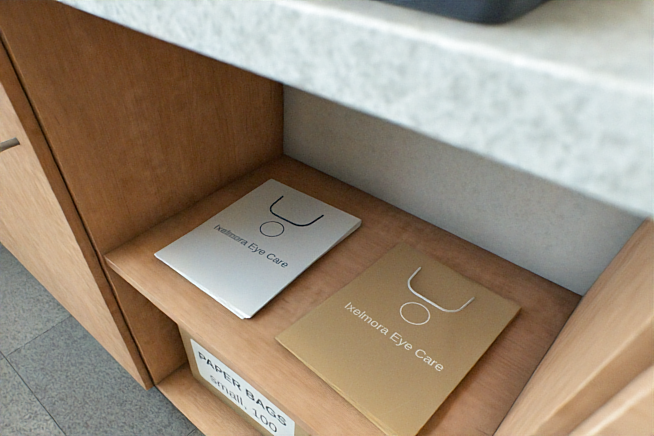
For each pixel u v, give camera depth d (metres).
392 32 0.134
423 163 0.599
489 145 0.133
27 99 0.445
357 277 0.561
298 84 0.171
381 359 0.478
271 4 0.158
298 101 0.690
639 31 0.126
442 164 0.580
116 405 0.967
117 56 0.477
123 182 0.570
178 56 0.531
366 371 0.468
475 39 0.123
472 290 0.545
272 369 0.481
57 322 1.127
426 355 0.480
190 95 0.574
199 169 0.656
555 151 0.121
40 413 0.955
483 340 0.493
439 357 0.479
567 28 0.128
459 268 0.584
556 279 0.561
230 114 0.643
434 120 0.141
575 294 0.551
